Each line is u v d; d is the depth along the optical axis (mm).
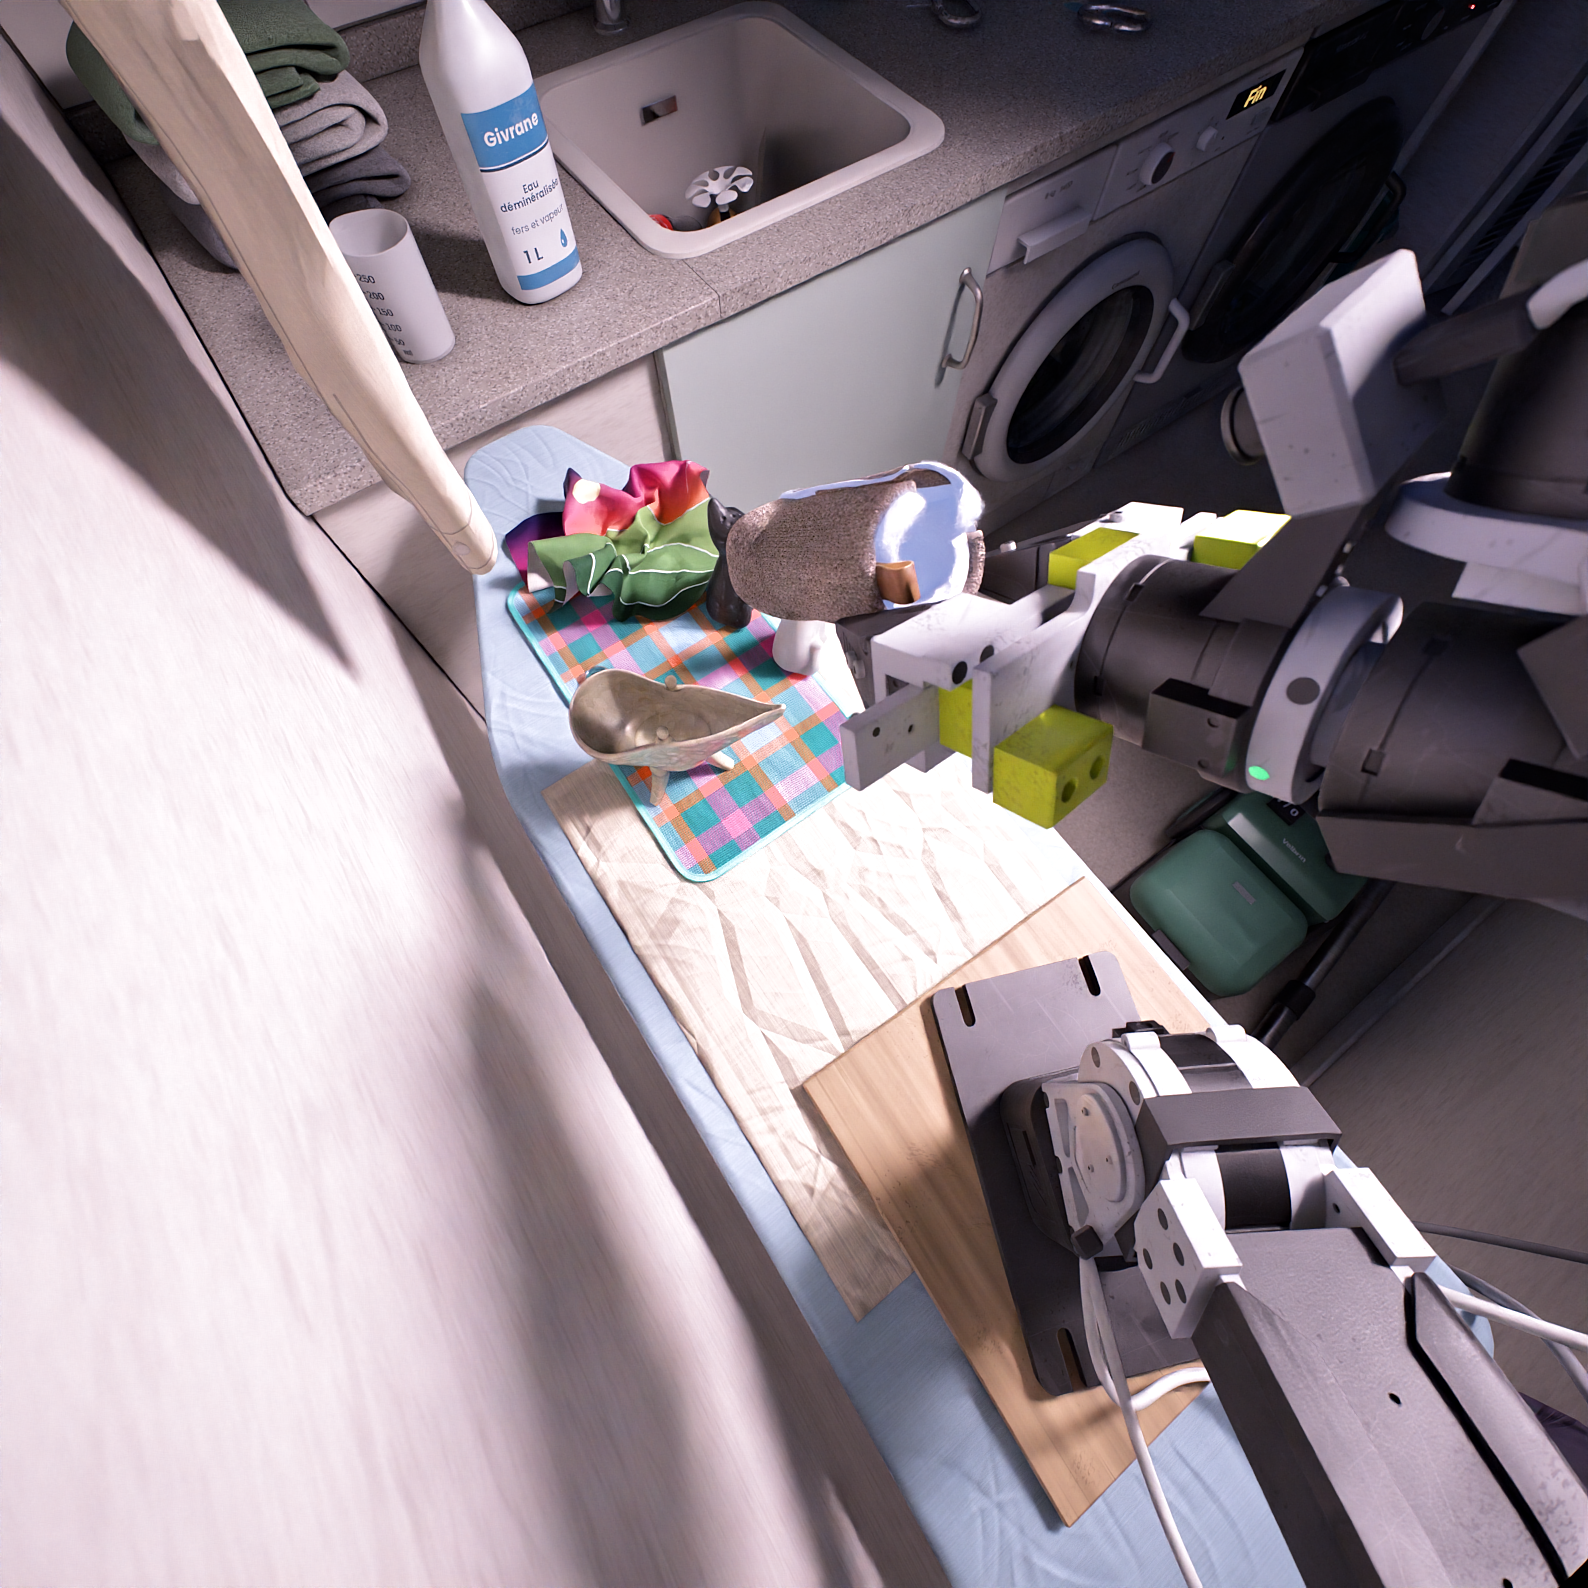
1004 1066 448
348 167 783
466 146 629
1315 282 1739
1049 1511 380
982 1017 460
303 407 699
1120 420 1679
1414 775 159
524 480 682
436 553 837
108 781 182
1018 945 488
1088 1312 324
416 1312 171
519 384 707
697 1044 475
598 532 643
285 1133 166
